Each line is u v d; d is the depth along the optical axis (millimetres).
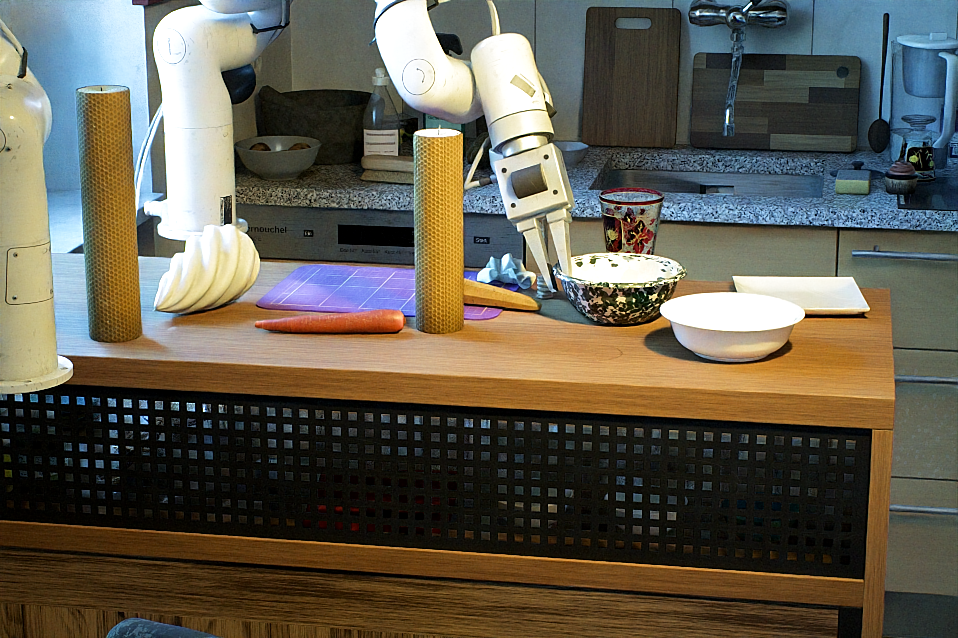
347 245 3957
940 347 3790
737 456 2114
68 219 3413
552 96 4404
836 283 2480
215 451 2226
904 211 3705
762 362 2186
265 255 3995
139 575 2281
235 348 2244
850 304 2392
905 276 3767
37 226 2071
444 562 2203
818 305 2398
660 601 2170
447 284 2285
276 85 4385
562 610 2195
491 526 2187
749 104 4286
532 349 2237
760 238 3799
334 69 4480
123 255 2245
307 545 2228
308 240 3970
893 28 4230
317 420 2193
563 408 2130
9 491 2371
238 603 2267
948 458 3844
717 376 2136
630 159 4274
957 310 3765
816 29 4260
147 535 2262
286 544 2233
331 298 2446
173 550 2261
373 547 2214
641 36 4305
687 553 2154
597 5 4333
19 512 2292
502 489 2292
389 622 2238
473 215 3893
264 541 2237
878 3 4222
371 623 2242
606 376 2137
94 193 2221
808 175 4215
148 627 1603
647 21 4322
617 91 4323
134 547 2269
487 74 2375
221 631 2280
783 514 2121
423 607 2225
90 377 2224
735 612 2157
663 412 2110
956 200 3780
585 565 2172
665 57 4299
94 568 2289
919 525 3889
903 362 3811
